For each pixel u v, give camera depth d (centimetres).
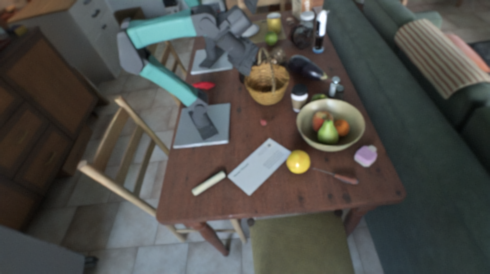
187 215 74.7
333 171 77.6
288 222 99.0
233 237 142.8
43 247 113.9
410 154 77.6
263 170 81.1
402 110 84.7
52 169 169.8
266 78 105.7
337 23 133.7
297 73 108.9
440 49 88.1
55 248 120.4
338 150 82.4
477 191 63.0
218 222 149.9
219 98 108.4
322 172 77.9
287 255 91.0
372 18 131.2
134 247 146.9
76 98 198.8
